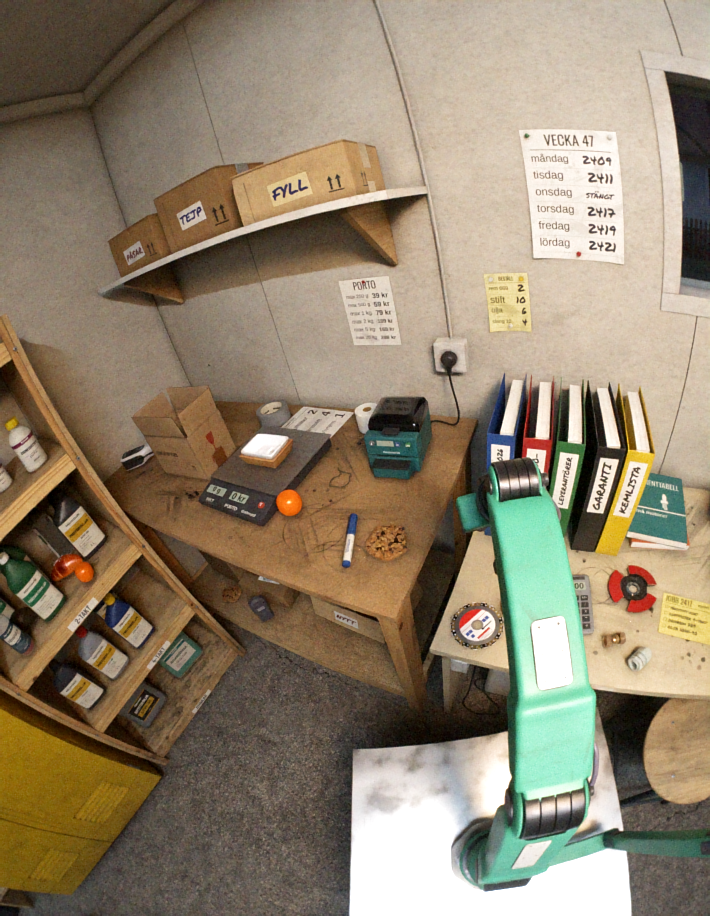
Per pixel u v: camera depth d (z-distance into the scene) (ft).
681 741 1.588
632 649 1.807
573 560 2.514
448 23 1.349
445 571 4.581
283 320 3.813
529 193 2.027
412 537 2.529
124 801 2.798
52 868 1.572
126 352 4.314
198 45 1.957
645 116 1.214
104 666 3.216
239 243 3.404
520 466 1.211
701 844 0.371
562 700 0.775
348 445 3.560
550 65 1.302
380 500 2.888
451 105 1.826
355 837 1.730
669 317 2.006
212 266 3.742
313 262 3.217
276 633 4.392
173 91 2.390
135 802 2.935
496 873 0.785
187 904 1.946
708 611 1.718
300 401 4.472
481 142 1.936
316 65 1.914
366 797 1.986
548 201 1.999
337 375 3.962
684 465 2.568
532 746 0.746
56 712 2.479
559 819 0.597
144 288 3.740
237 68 2.086
